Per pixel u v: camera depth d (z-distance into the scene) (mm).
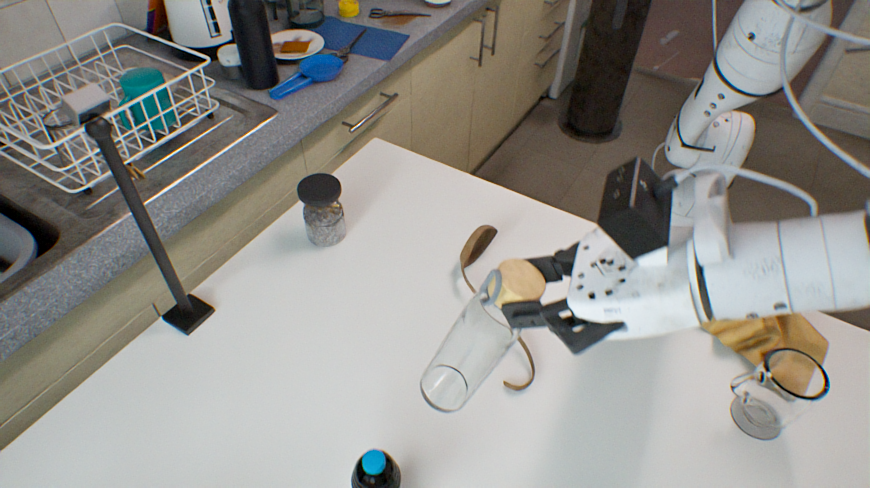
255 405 825
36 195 1001
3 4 1172
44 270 879
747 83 641
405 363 880
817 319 959
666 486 757
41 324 841
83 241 922
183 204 996
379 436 797
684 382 868
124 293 1003
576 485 755
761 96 654
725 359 899
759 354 877
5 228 988
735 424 821
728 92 670
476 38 1839
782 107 2955
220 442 785
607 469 771
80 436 787
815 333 886
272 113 1194
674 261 449
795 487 760
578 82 2592
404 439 794
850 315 2007
